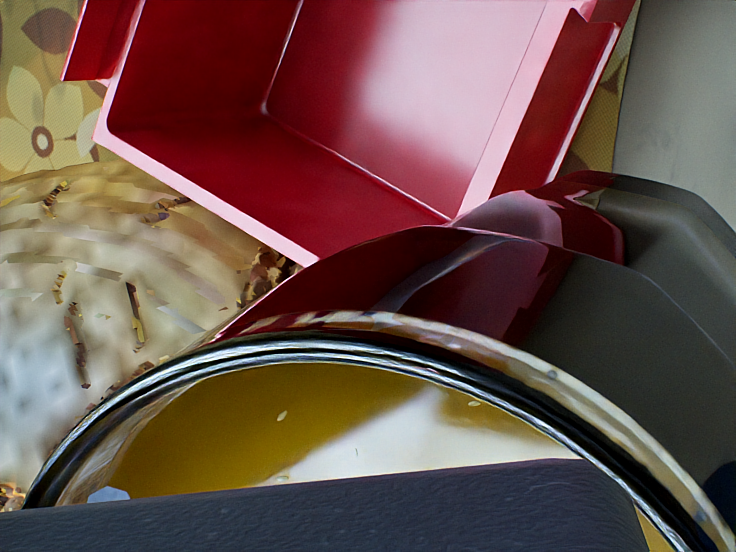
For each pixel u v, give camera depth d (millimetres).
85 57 360
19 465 377
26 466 376
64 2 447
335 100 401
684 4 355
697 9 354
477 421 152
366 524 63
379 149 397
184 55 377
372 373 155
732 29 351
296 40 405
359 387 156
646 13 360
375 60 394
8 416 381
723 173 356
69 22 447
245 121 405
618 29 359
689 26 356
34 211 396
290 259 367
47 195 398
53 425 373
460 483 66
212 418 162
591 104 368
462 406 153
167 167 359
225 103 400
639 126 365
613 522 61
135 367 365
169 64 374
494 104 379
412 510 64
